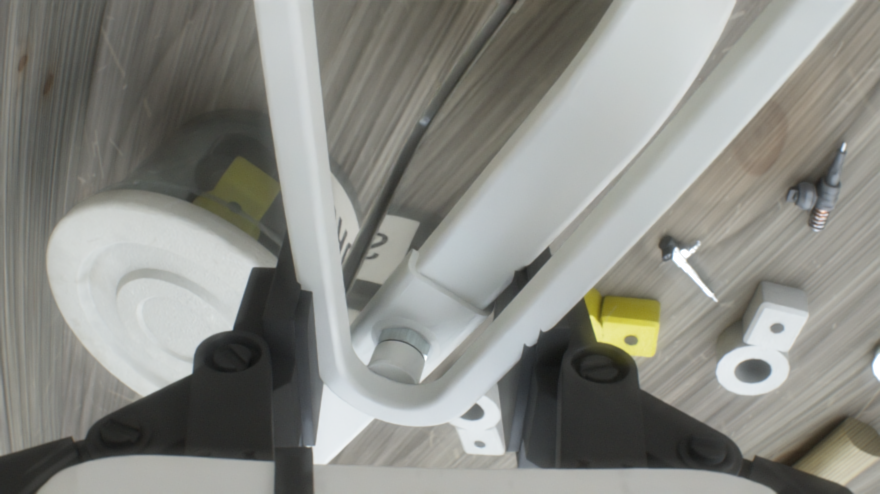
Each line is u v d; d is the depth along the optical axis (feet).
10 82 1.043
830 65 1.011
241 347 0.398
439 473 0.300
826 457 1.443
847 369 1.371
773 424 1.520
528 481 0.297
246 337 0.404
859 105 1.035
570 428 0.356
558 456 0.350
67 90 1.277
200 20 1.234
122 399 2.134
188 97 1.347
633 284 1.371
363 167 1.353
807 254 1.230
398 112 1.262
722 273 1.304
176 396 0.385
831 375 1.391
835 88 1.031
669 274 1.336
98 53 1.330
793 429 1.516
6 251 1.335
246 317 0.448
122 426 0.356
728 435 1.575
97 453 0.344
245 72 1.282
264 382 0.373
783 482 0.357
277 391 0.397
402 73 1.212
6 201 1.235
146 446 0.351
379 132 1.297
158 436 0.359
